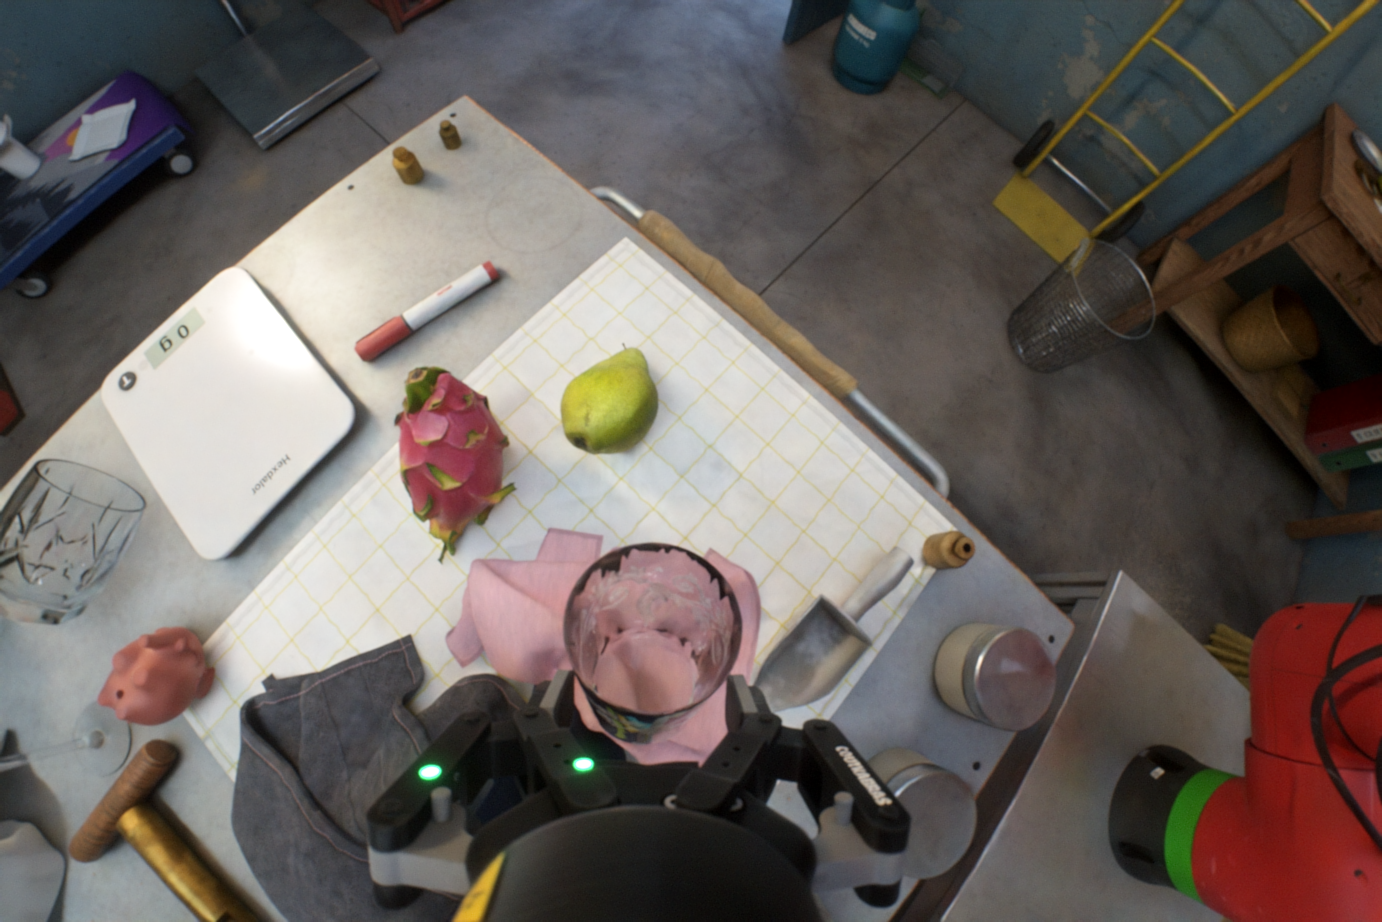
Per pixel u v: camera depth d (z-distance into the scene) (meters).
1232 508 1.459
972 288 1.524
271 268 0.398
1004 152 1.735
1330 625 0.290
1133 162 1.514
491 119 0.468
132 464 0.338
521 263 0.428
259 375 0.355
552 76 1.552
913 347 1.433
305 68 1.365
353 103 1.437
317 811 0.260
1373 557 1.213
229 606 0.324
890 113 1.699
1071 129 1.594
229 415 0.344
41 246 1.038
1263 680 0.340
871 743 0.360
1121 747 0.468
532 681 0.327
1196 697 0.493
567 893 0.063
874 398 1.373
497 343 0.406
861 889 0.110
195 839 0.276
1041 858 0.427
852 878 0.107
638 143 1.509
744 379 0.423
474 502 0.327
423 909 0.260
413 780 0.114
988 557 0.411
